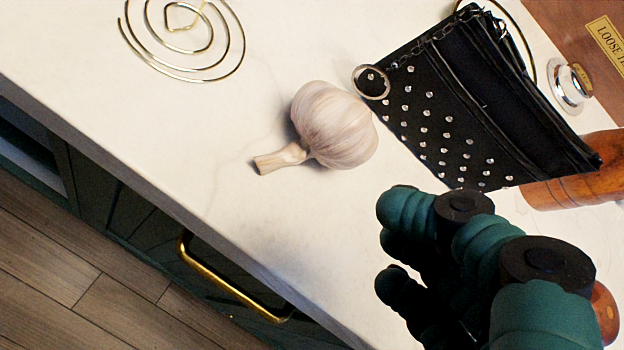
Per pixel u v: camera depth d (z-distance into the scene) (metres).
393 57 0.225
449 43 0.198
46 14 0.172
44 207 0.909
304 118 0.192
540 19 0.427
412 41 0.213
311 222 0.218
